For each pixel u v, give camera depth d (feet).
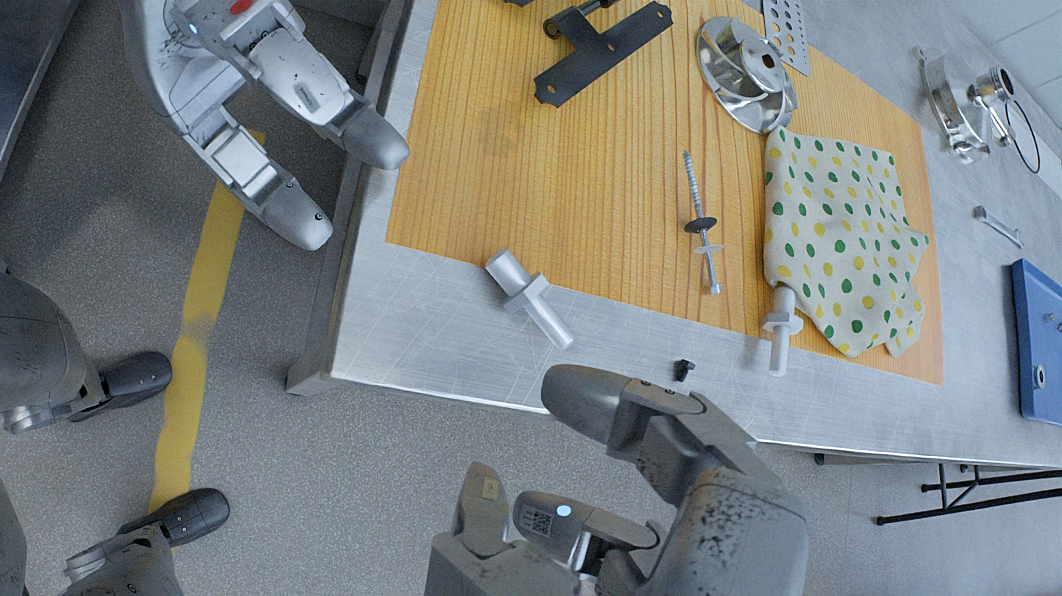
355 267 1.046
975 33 3.002
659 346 1.300
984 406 1.968
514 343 1.152
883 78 2.030
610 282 1.270
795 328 1.393
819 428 1.487
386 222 1.086
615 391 0.694
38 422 1.652
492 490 0.618
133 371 2.792
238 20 0.683
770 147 1.551
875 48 2.058
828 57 1.864
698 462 0.601
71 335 1.434
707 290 1.369
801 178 1.589
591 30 1.320
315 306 2.808
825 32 1.896
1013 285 2.283
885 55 2.088
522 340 1.160
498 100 1.235
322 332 2.800
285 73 0.724
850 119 1.833
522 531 0.786
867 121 1.886
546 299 1.200
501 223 1.184
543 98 1.220
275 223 0.953
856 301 1.545
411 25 1.184
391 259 1.077
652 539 0.727
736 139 1.538
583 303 1.236
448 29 1.216
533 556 0.525
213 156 0.914
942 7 2.591
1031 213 2.611
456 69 1.205
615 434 0.697
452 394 1.080
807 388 1.490
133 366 2.804
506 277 1.099
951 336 1.909
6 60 2.302
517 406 1.131
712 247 1.335
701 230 1.353
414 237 1.100
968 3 2.800
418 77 1.169
